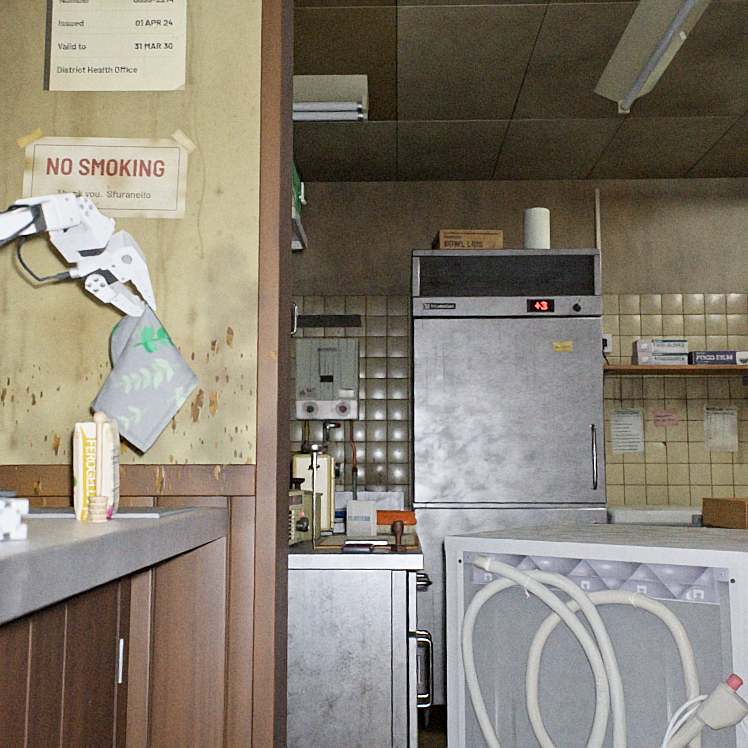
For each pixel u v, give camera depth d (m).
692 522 3.572
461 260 3.701
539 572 1.745
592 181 4.394
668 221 4.363
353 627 1.761
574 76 3.248
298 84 3.268
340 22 2.856
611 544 1.684
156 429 1.022
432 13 2.798
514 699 1.774
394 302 4.356
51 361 1.319
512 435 3.606
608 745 1.658
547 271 3.678
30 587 0.595
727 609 1.556
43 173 1.347
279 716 1.298
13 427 1.310
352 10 2.782
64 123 1.357
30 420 1.311
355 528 2.227
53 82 1.359
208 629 1.273
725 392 4.268
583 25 2.878
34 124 1.358
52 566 0.632
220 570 1.281
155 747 1.258
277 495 1.280
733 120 3.664
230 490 1.274
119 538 0.783
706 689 1.566
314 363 4.196
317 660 1.756
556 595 1.740
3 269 1.336
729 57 3.105
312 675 1.753
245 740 1.254
